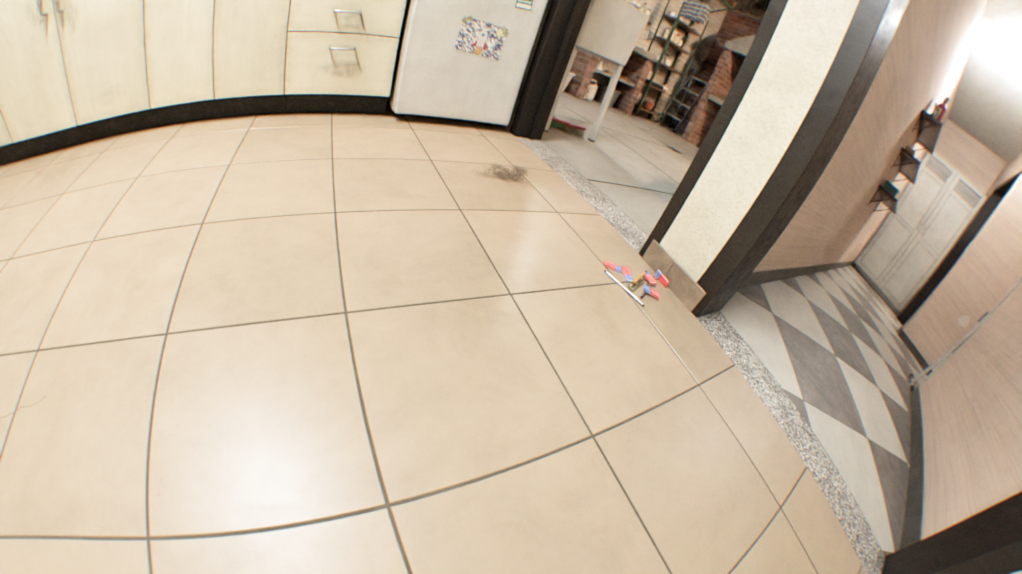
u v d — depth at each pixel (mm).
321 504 347
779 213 647
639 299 853
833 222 1254
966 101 1102
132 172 652
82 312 349
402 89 1226
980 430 396
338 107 1256
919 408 919
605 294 824
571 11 1183
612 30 1461
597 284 846
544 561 370
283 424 400
